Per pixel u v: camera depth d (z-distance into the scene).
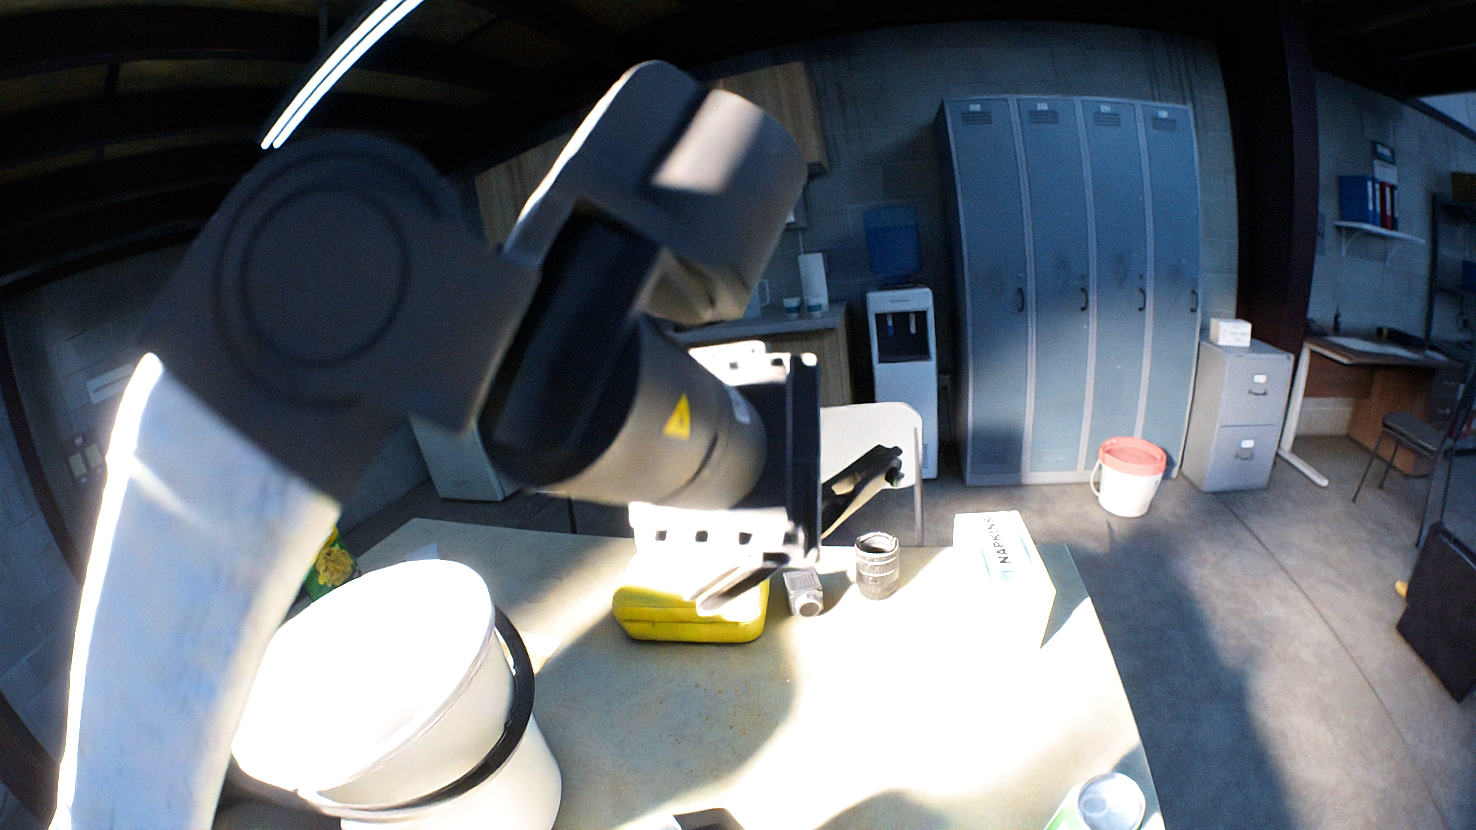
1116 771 0.300
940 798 0.344
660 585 0.621
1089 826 0.200
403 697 0.428
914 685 0.478
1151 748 0.792
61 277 0.785
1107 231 1.540
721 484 0.169
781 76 1.777
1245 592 1.070
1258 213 1.388
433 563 0.419
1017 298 1.802
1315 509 1.212
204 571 0.060
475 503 3.050
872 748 0.415
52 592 0.745
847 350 2.334
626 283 0.106
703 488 0.160
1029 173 1.566
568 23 1.662
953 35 1.703
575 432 0.104
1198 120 1.393
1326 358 1.403
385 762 0.209
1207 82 1.267
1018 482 2.137
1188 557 1.339
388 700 0.413
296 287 0.057
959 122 1.573
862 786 0.377
